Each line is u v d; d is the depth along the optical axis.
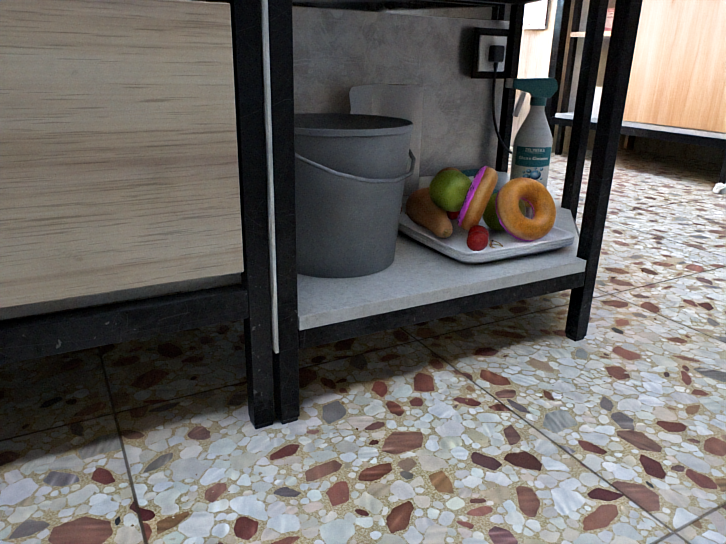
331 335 0.702
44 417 0.712
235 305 0.634
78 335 0.563
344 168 0.727
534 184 0.930
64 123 0.503
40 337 0.547
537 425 0.722
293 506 0.582
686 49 2.142
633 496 0.608
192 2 0.522
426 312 0.764
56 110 0.497
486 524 0.566
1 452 0.648
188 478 0.616
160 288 0.614
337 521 0.565
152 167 0.549
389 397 0.773
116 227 0.550
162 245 0.576
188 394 0.768
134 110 0.526
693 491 0.617
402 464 0.646
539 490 0.613
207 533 0.546
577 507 0.590
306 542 0.539
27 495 0.587
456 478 0.627
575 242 0.979
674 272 1.268
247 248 0.620
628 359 0.889
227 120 0.569
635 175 2.362
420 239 0.920
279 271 0.640
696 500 0.604
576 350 0.913
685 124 2.186
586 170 2.444
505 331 0.970
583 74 1.120
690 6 2.107
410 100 1.202
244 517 0.567
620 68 0.797
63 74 0.491
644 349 0.922
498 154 1.582
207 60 0.543
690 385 0.821
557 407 0.761
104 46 0.500
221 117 0.565
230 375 0.816
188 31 0.528
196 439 0.679
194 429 0.697
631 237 1.516
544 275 0.855
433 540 0.545
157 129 0.541
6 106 0.479
